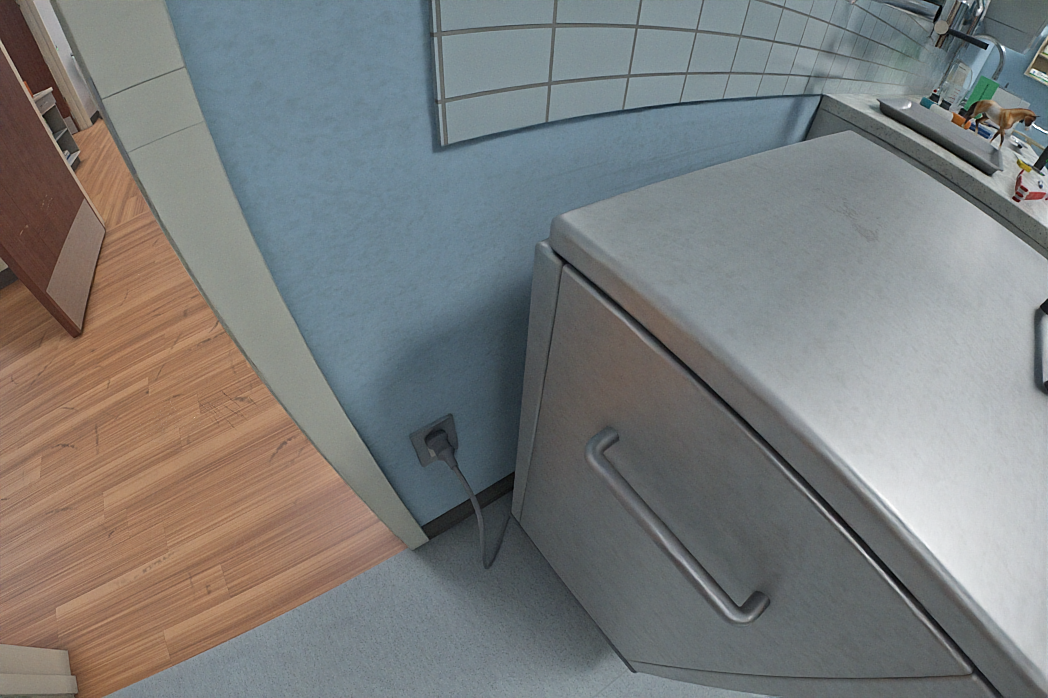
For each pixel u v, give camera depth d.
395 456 0.589
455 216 0.361
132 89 0.144
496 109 0.299
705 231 0.273
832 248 0.275
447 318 0.451
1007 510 0.132
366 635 0.782
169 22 0.136
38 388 1.124
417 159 0.299
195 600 0.774
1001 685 0.092
